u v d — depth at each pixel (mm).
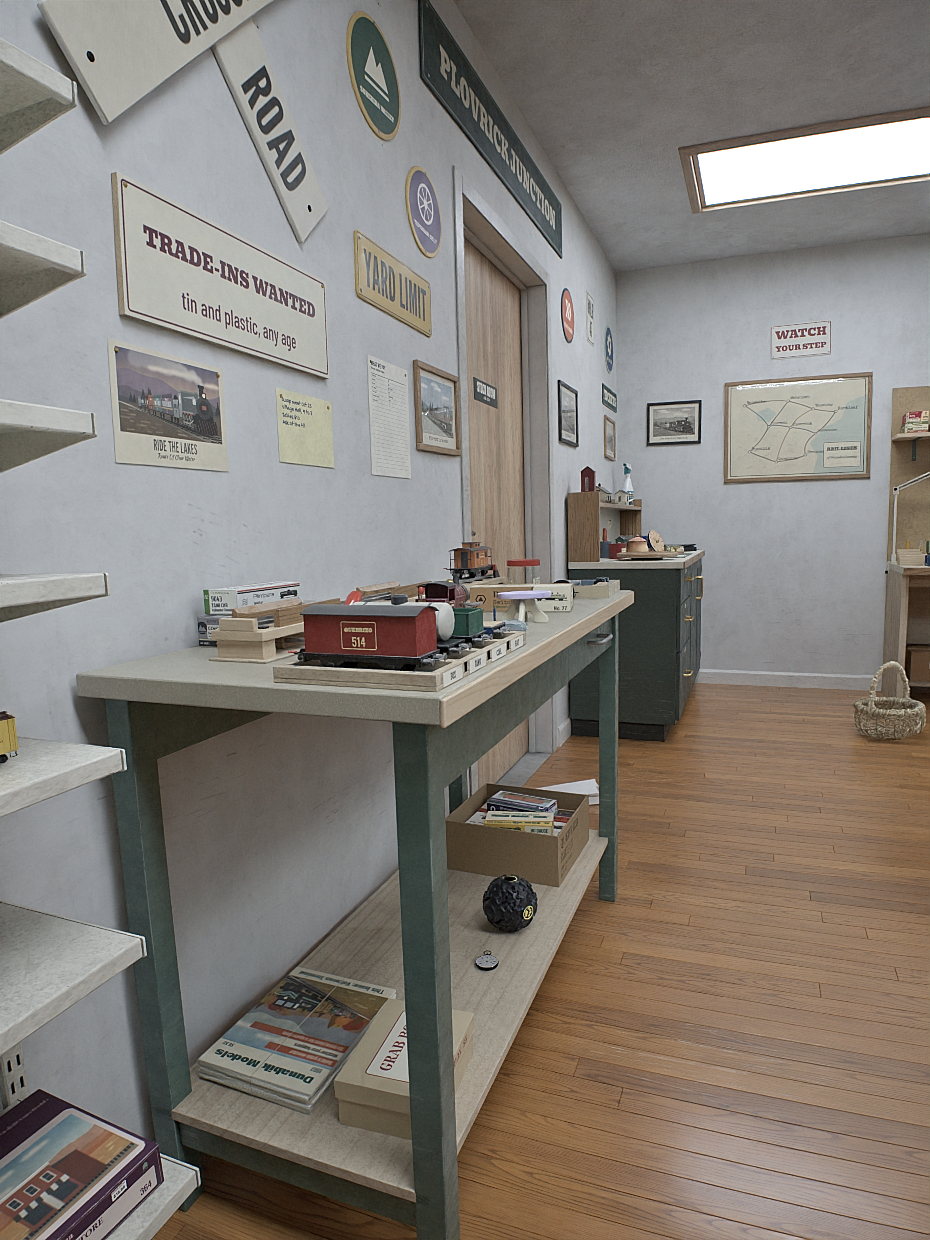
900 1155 1170
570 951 1818
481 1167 1190
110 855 1068
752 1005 1581
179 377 1174
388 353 1841
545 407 3224
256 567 1376
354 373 1690
